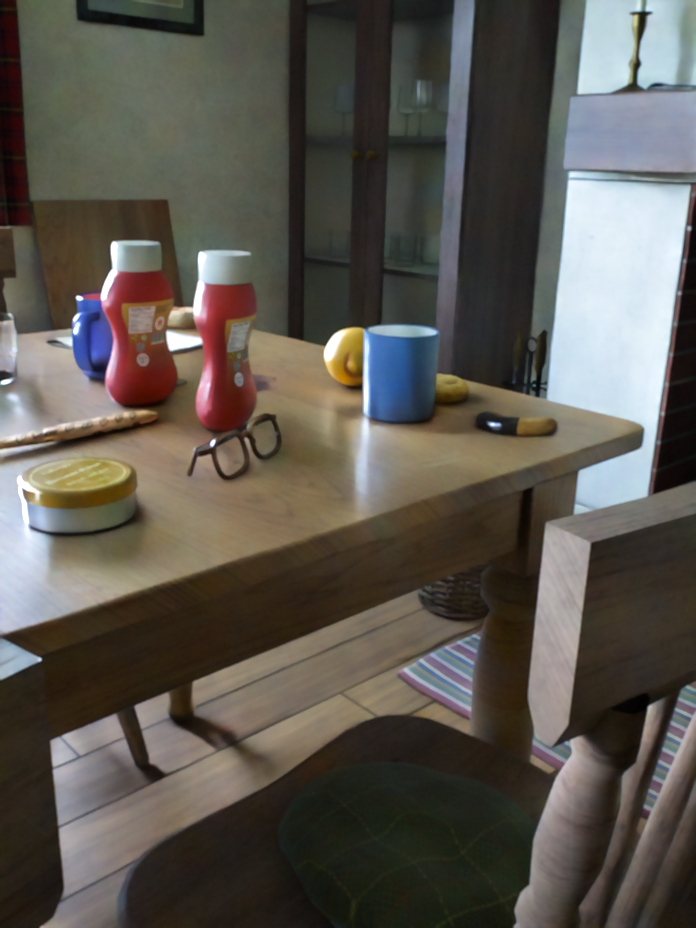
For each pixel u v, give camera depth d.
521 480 0.857
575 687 0.338
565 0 2.680
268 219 3.184
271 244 3.220
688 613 0.366
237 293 0.898
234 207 3.076
